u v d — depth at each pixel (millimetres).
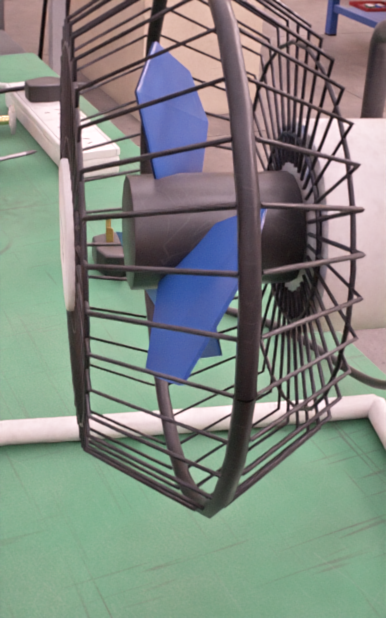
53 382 639
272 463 359
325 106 3729
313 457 582
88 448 370
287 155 411
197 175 400
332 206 311
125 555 500
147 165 518
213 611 468
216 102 3533
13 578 480
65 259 384
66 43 367
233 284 335
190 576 489
